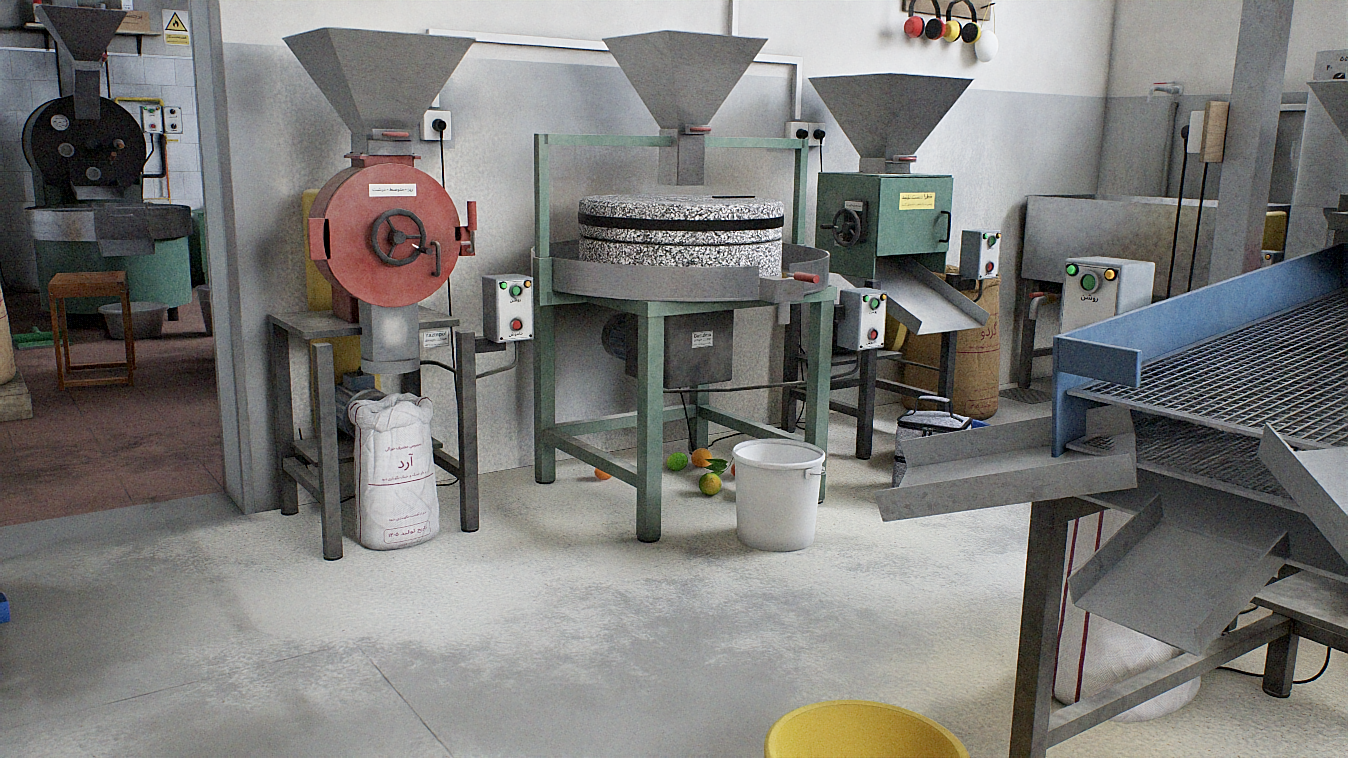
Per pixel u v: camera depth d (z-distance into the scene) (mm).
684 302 2819
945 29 4154
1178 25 4658
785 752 1742
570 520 3065
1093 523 2001
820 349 3136
